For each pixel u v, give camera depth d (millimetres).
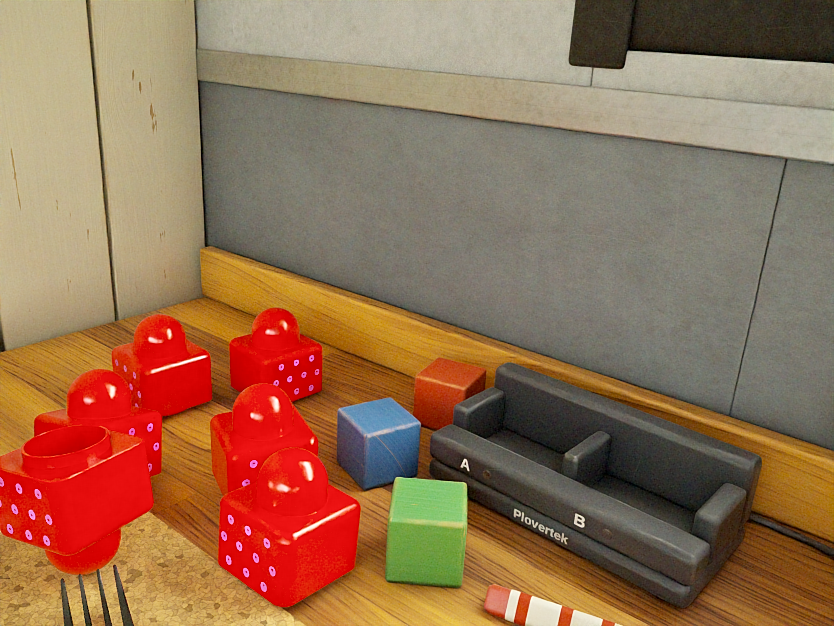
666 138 407
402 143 525
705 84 392
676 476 383
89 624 297
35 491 299
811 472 389
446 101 489
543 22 439
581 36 424
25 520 307
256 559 321
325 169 577
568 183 454
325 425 480
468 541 379
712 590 354
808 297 386
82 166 582
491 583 351
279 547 310
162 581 332
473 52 473
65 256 591
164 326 468
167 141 634
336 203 579
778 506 404
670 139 406
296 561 313
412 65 504
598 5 414
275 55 581
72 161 575
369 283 578
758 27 373
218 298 674
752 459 361
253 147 623
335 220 584
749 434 405
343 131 557
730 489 358
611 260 449
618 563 350
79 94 566
